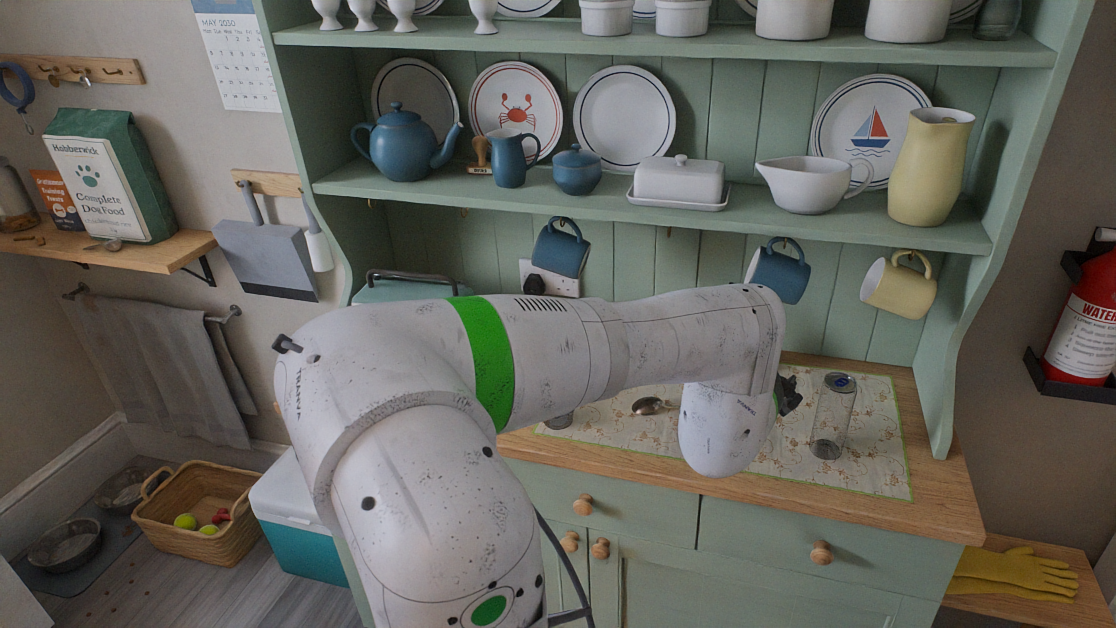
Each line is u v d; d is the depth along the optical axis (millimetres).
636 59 1211
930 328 1286
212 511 2208
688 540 1233
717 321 670
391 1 1075
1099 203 1161
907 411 1271
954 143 979
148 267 1630
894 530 1064
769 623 1308
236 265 1759
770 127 1210
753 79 1175
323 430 402
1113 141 1106
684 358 650
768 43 949
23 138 1794
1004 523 1578
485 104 1325
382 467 371
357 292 1482
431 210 1510
